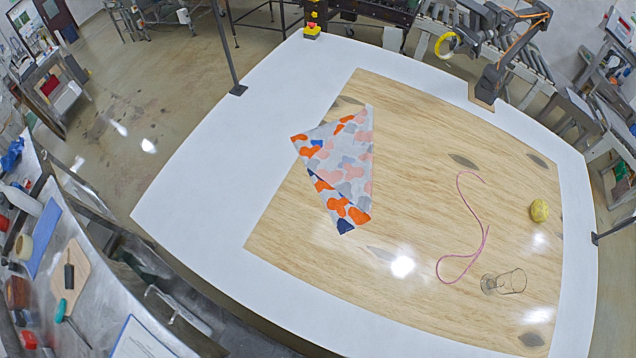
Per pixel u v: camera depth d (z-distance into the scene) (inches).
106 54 106.55
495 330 18.32
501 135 31.82
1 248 14.92
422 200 26.41
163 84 81.86
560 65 82.90
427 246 23.74
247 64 84.94
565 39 69.61
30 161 23.66
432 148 30.10
